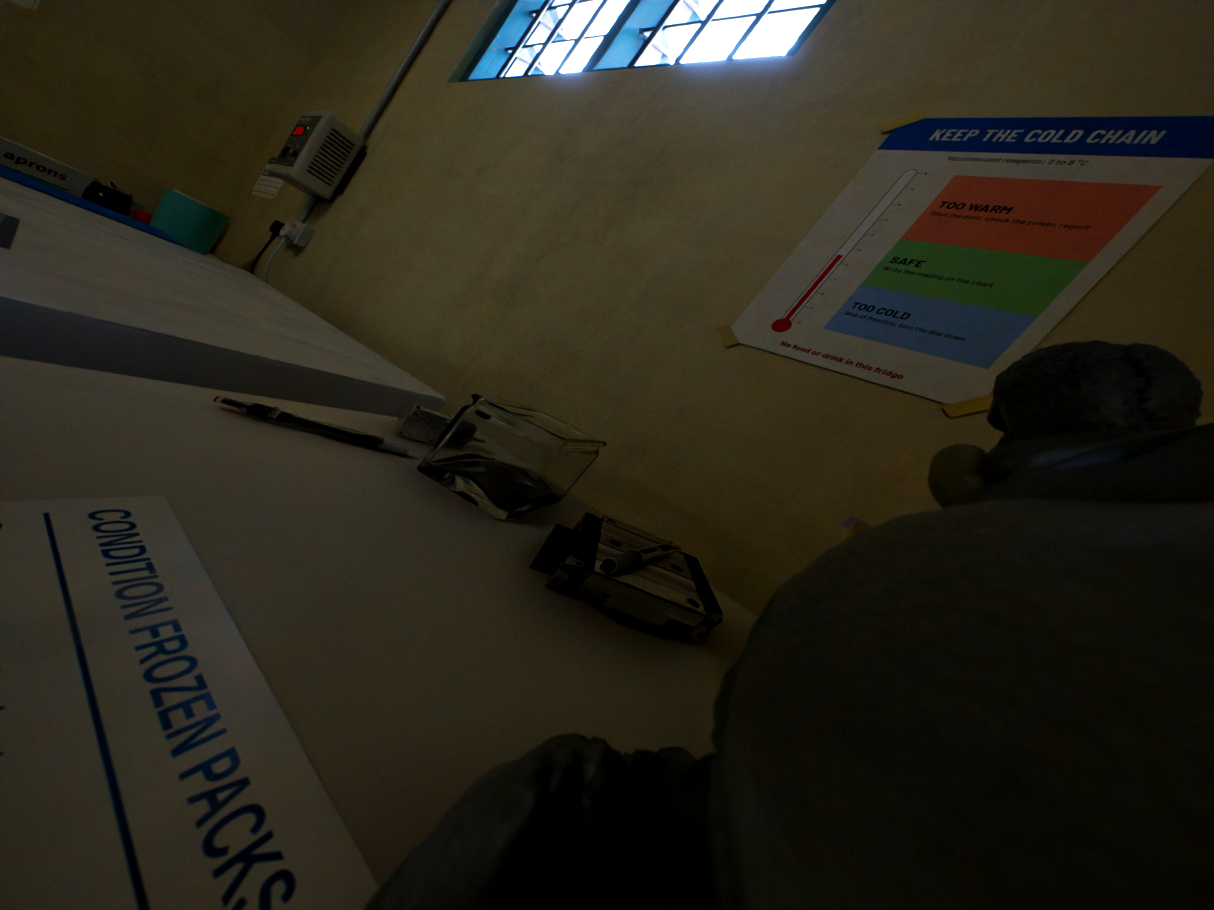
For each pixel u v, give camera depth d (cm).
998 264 36.2
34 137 110.0
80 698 8.2
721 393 45.9
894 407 37.8
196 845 7.0
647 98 61.0
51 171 91.3
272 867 7.2
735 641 24.2
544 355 59.7
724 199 51.1
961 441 35.0
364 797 8.8
